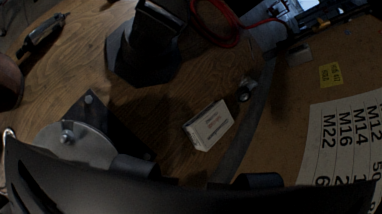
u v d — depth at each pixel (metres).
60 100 0.211
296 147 0.202
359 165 0.053
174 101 0.350
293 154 0.197
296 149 0.199
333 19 0.240
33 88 0.172
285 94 0.342
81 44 0.252
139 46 0.245
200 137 0.309
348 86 0.149
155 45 0.263
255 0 1.293
